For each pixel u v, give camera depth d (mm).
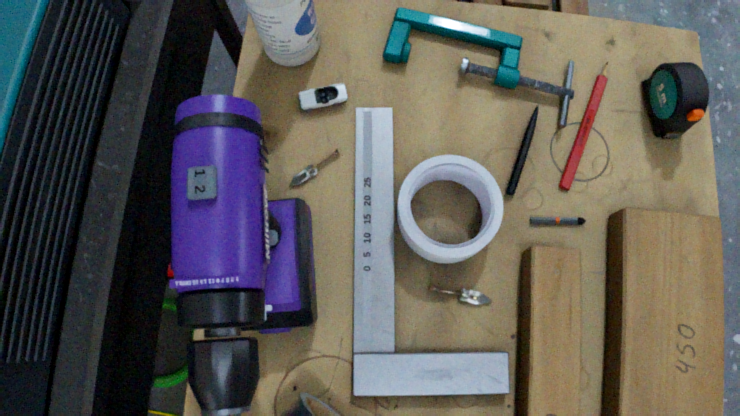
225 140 308
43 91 423
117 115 534
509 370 485
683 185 529
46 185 440
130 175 492
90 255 497
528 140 531
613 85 558
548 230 518
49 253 452
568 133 544
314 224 523
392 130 544
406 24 562
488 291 504
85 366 469
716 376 442
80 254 497
